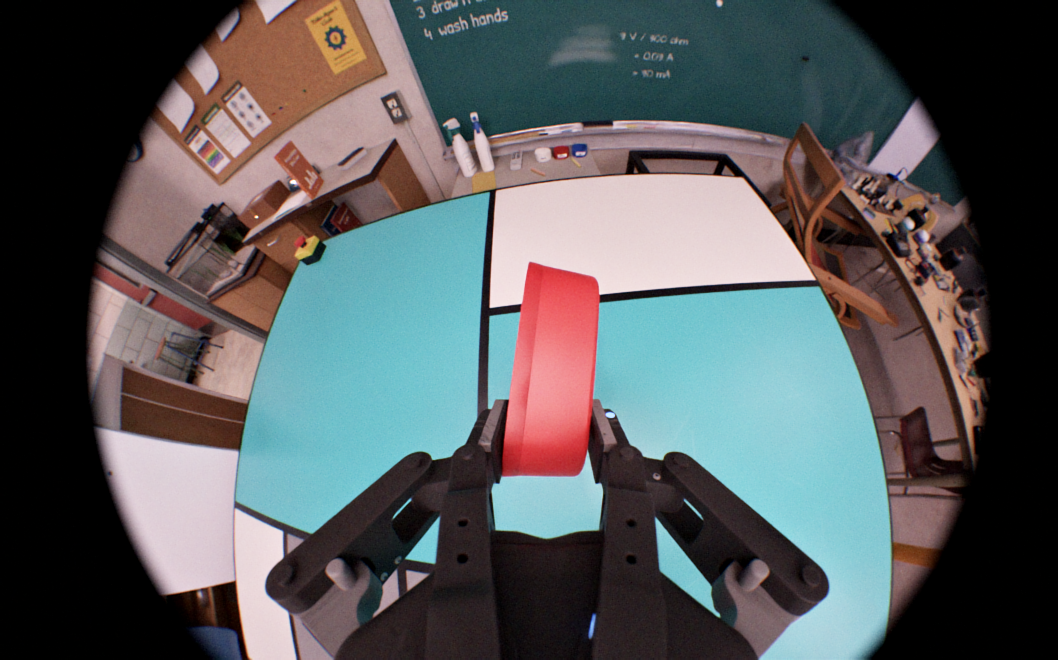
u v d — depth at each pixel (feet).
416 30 1.451
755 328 1.211
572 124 2.707
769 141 2.424
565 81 2.188
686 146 2.914
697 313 1.294
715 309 1.289
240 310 3.559
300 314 1.726
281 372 1.507
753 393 1.076
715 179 1.783
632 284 1.418
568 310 0.357
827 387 1.002
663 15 1.382
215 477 1.078
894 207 1.808
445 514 0.166
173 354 4.743
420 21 1.375
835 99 1.549
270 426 1.328
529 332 0.340
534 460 0.319
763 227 1.509
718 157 2.774
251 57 0.939
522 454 0.315
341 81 1.692
